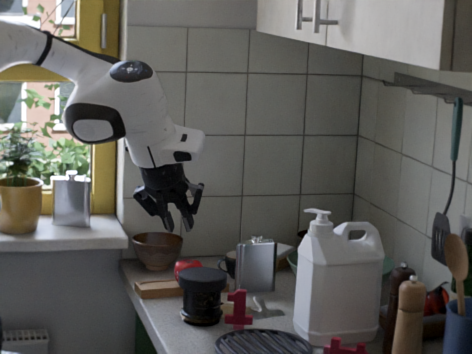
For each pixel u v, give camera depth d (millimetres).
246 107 2252
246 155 2275
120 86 1511
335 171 2348
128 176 2206
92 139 1567
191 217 1723
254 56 2228
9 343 2112
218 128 2241
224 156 2260
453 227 1877
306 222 2355
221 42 2199
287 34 1895
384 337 1724
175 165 1628
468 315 1587
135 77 1512
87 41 2184
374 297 1770
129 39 2139
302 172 2324
